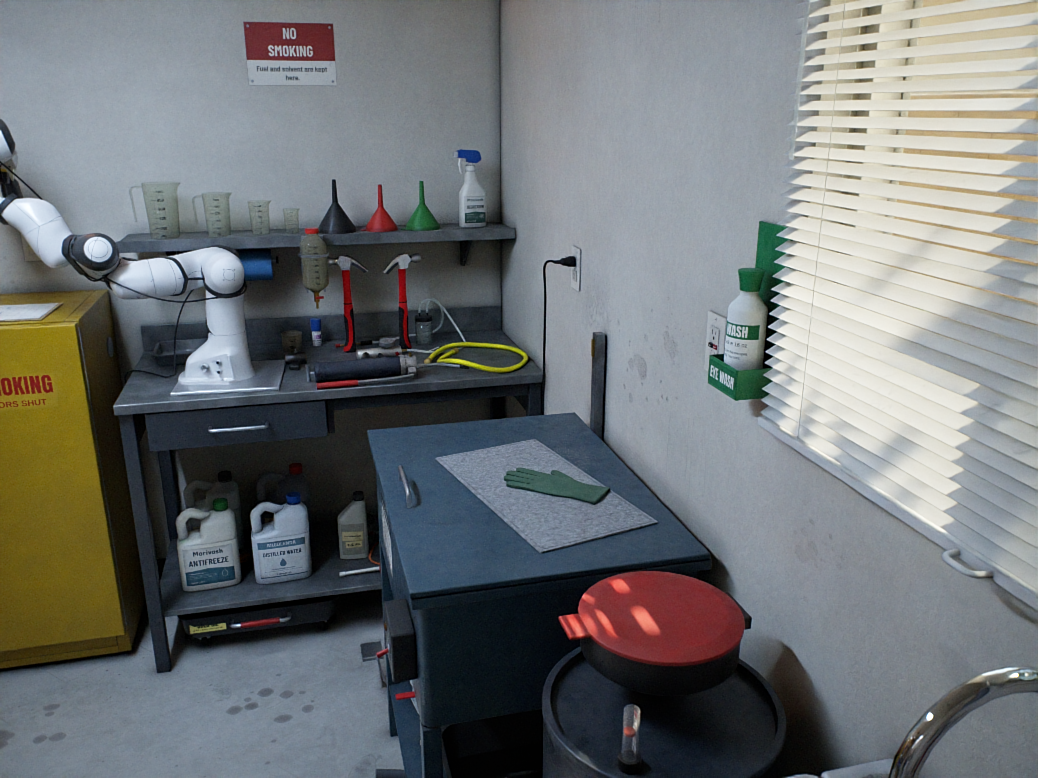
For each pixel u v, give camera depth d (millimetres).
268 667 2750
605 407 2203
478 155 2937
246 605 2757
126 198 2818
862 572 1213
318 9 2790
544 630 1566
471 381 2663
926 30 978
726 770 1230
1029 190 851
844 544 1249
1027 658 939
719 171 1526
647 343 1903
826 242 1185
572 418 2283
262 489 3047
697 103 1587
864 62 1217
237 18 2741
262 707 2566
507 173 3001
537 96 2577
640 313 1929
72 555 2621
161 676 2706
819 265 1218
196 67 2754
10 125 2675
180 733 2460
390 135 2961
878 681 1196
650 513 1748
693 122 1608
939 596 1065
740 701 1373
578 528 1677
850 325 1148
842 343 1156
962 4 926
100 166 2771
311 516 3308
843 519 1247
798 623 1386
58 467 2533
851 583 1240
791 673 1419
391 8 2842
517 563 1557
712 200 1559
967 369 953
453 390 2684
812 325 1233
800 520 1358
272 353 2937
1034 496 875
